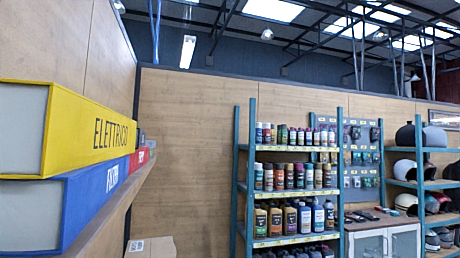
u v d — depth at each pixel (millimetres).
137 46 9197
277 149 1561
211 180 1815
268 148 1541
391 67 13513
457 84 11723
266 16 8782
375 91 12939
